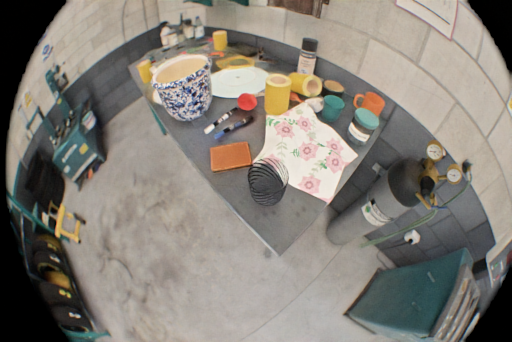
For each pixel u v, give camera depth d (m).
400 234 0.899
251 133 0.549
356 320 0.820
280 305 0.983
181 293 0.976
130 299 0.846
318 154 0.492
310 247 1.212
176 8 1.075
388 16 0.319
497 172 0.189
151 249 1.126
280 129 0.492
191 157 0.499
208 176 0.470
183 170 1.510
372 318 0.618
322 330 0.853
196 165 0.486
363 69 0.564
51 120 0.867
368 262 1.125
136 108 2.007
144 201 1.333
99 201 1.273
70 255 0.845
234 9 0.758
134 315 0.767
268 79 0.516
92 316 0.540
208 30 1.059
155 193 1.380
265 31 0.765
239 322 0.898
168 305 0.902
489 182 0.245
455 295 0.199
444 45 0.217
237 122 0.552
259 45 0.871
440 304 0.255
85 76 1.112
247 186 0.459
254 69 0.750
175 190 1.407
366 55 0.510
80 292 0.647
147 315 0.805
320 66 0.711
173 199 1.364
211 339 0.792
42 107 0.590
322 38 0.595
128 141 1.686
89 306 0.603
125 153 1.596
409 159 0.527
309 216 0.422
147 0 1.046
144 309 0.831
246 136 0.543
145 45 1.612
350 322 0.865
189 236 1.218
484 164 0.262
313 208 0.432
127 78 1.736
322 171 0.469
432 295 0.352
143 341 0.627
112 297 0.795
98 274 0.874
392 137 0.649
